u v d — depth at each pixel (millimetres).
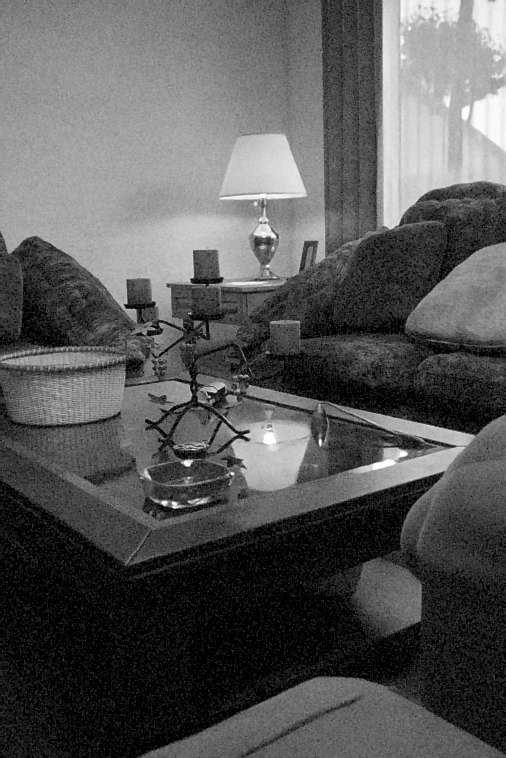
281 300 2847
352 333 2701
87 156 3628
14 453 1446
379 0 3521
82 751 1212
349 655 1267
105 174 3691
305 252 3620
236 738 493
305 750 475
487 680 605
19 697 1363
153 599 977
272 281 3570
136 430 1602
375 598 1456
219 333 4185
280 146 3550
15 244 3482
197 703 1143
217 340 4183
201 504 1141
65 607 1459
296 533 1084
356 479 1228
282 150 3553
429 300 2365
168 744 545
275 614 1407
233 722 515
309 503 1125
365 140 3705
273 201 4286
